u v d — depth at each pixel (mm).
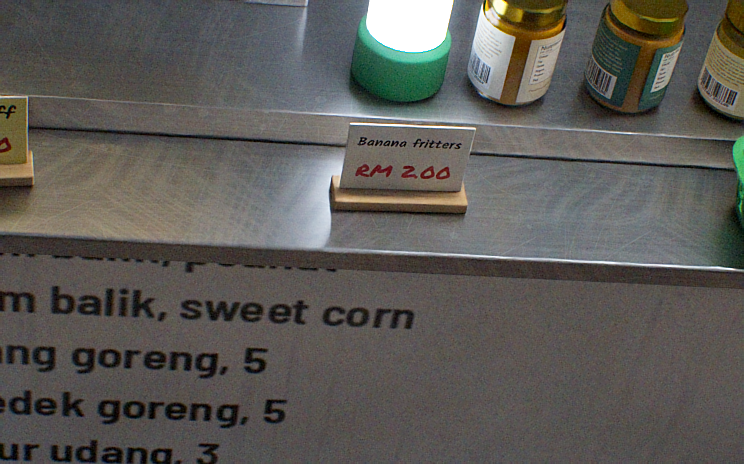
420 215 1472
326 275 1688
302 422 1850
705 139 1555
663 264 1471
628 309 1757
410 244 1443
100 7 1566
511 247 1459
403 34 1480
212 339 1743
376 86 1518
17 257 1638
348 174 1454
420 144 1438
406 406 1843
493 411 1860
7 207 1405
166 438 1852
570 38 1639
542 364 1810
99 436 1841
